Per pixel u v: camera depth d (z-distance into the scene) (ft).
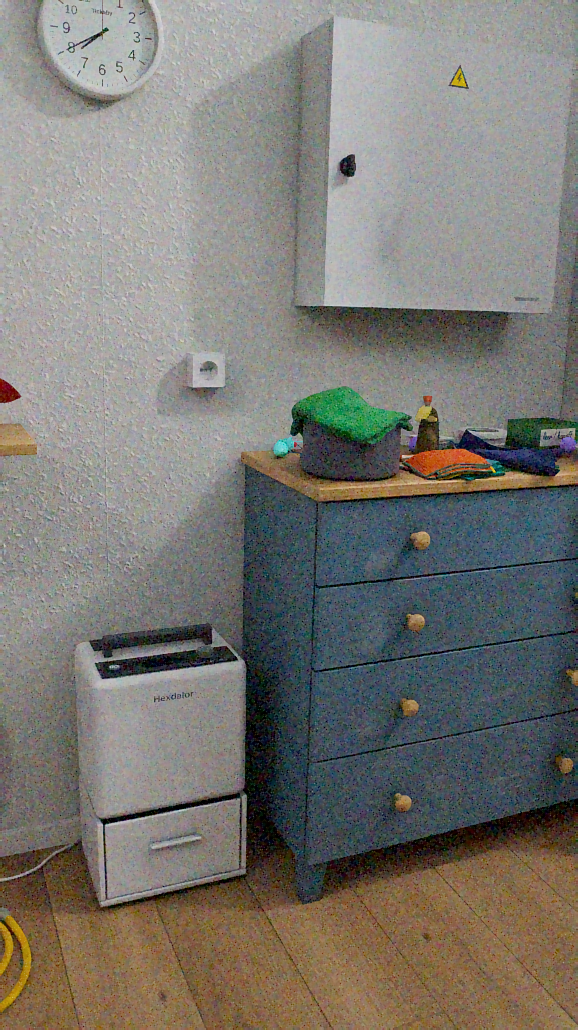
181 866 5.541
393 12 5.667
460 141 5.537
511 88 5.593
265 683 5.869
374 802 5.486
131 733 5.182
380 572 5.101
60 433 5.452
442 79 5.390
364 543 5.012
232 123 5.427
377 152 5.333
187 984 4.850
